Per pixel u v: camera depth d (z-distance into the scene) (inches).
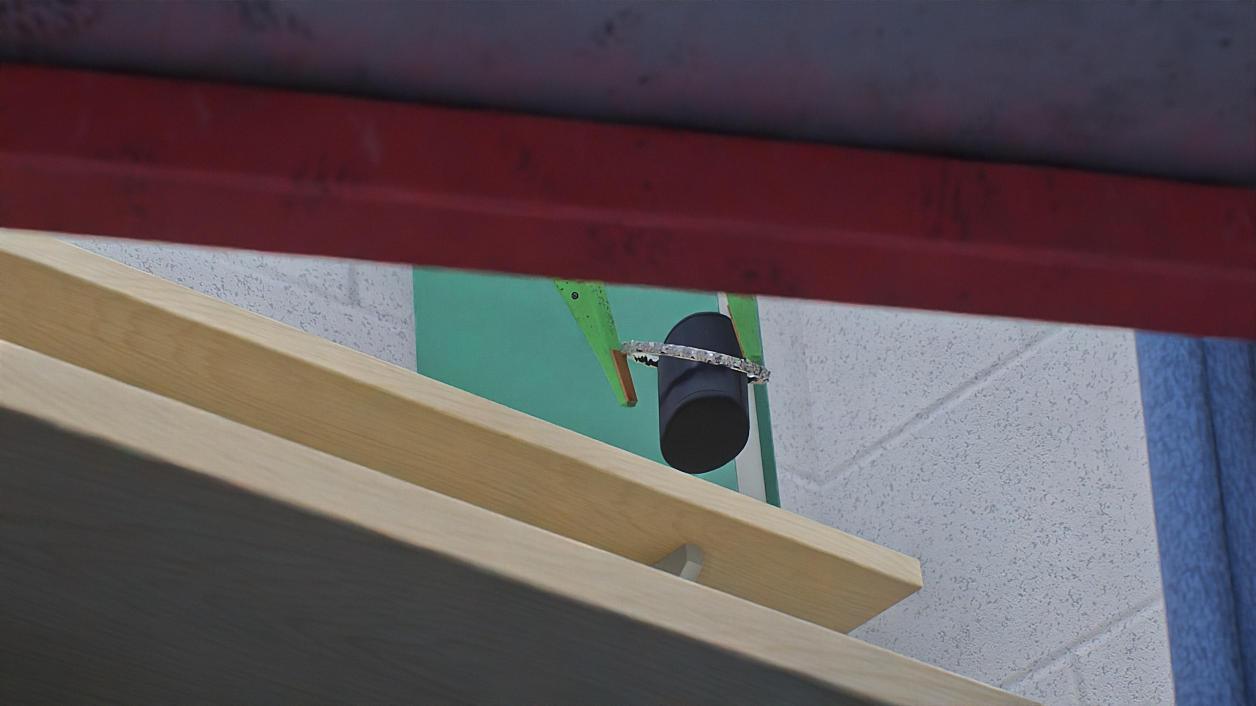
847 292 28.15
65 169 25.98
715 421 63.18
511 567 46.75
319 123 26.78
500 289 83.60
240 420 71.73
